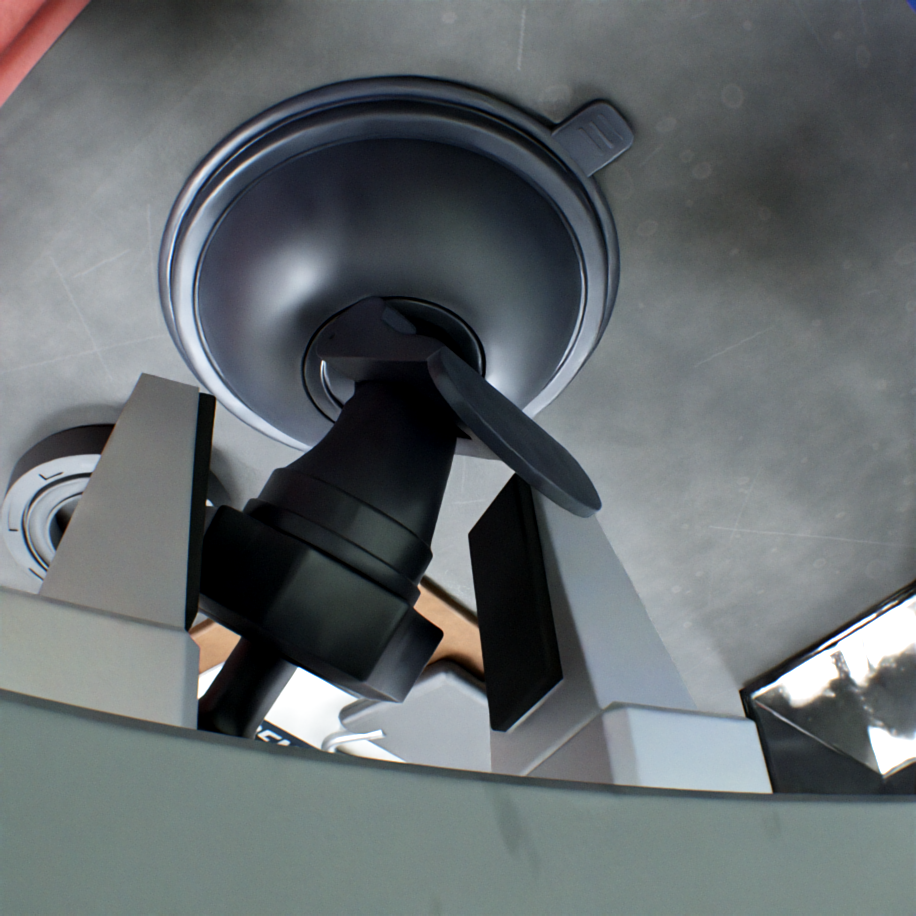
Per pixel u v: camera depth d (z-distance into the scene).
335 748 0.204
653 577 0.181
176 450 0.094
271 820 0.051
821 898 0.062
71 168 0.117
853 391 0.154
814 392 0.154
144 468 0.090
